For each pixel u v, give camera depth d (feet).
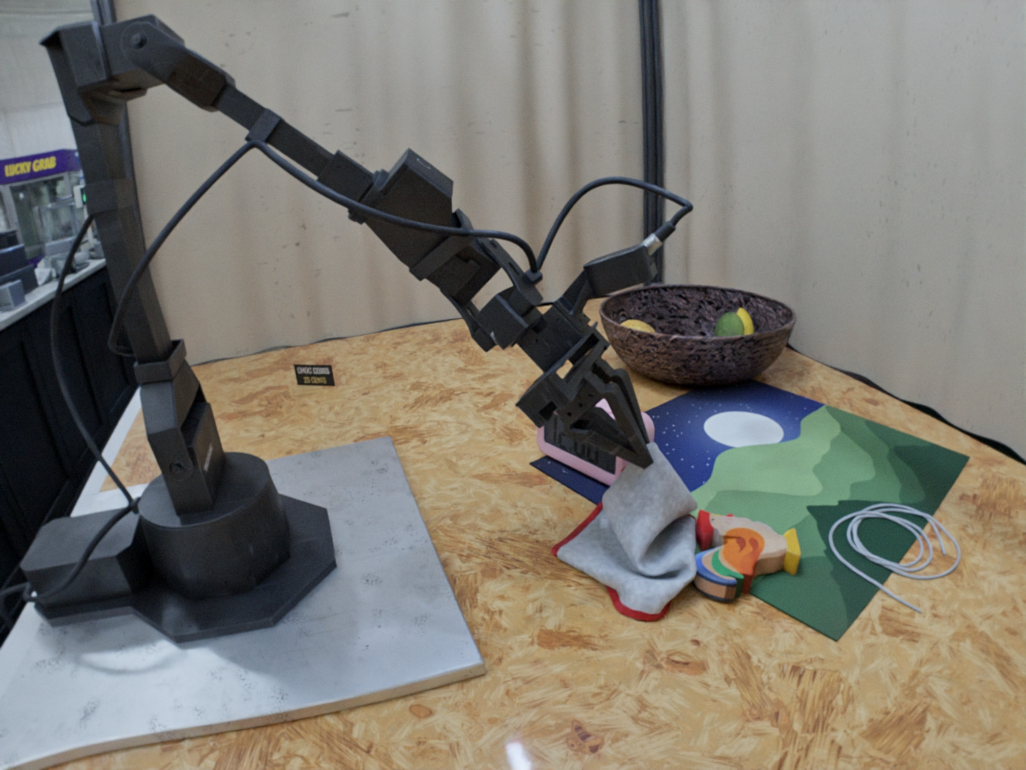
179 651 1.296
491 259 1.515
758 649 1.331
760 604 1.475
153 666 1.237
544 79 3.659
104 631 1.328
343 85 3.198
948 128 2.010
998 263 1.935
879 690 1.147
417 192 1.370
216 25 2.796
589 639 1.419
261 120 1.204
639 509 1.585
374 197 1.363
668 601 1.461
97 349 8.415
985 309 2.032
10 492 5.027
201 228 3.219
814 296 2.960
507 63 3.494
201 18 2.739
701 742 1.106
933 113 2.041
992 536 1.571
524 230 3.938
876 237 2.558
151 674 1.212
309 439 2.479
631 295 3.312
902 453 2.088
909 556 1.560
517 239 1.447
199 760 1.049
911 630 1.295
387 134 3.440
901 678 1.164
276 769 1.055
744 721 1.141
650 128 3.866
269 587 1.506
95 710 1.087
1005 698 1.049
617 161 4.008
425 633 1.397
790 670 1.254
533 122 3.742
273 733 1.144
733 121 3.232
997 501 1.733
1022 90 1.674
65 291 7.288
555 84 3.673
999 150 1.802
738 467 2.102
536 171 3.880
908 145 2.203
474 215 3.838
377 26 3.157
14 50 14.913
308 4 2.952
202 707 1.140
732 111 3.217
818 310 2.955
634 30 3.691
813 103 2.634
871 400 2.554
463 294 1.567
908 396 2.519
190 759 1.048
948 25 1.861
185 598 1.444
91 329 8.232
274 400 2.883
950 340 2.272
